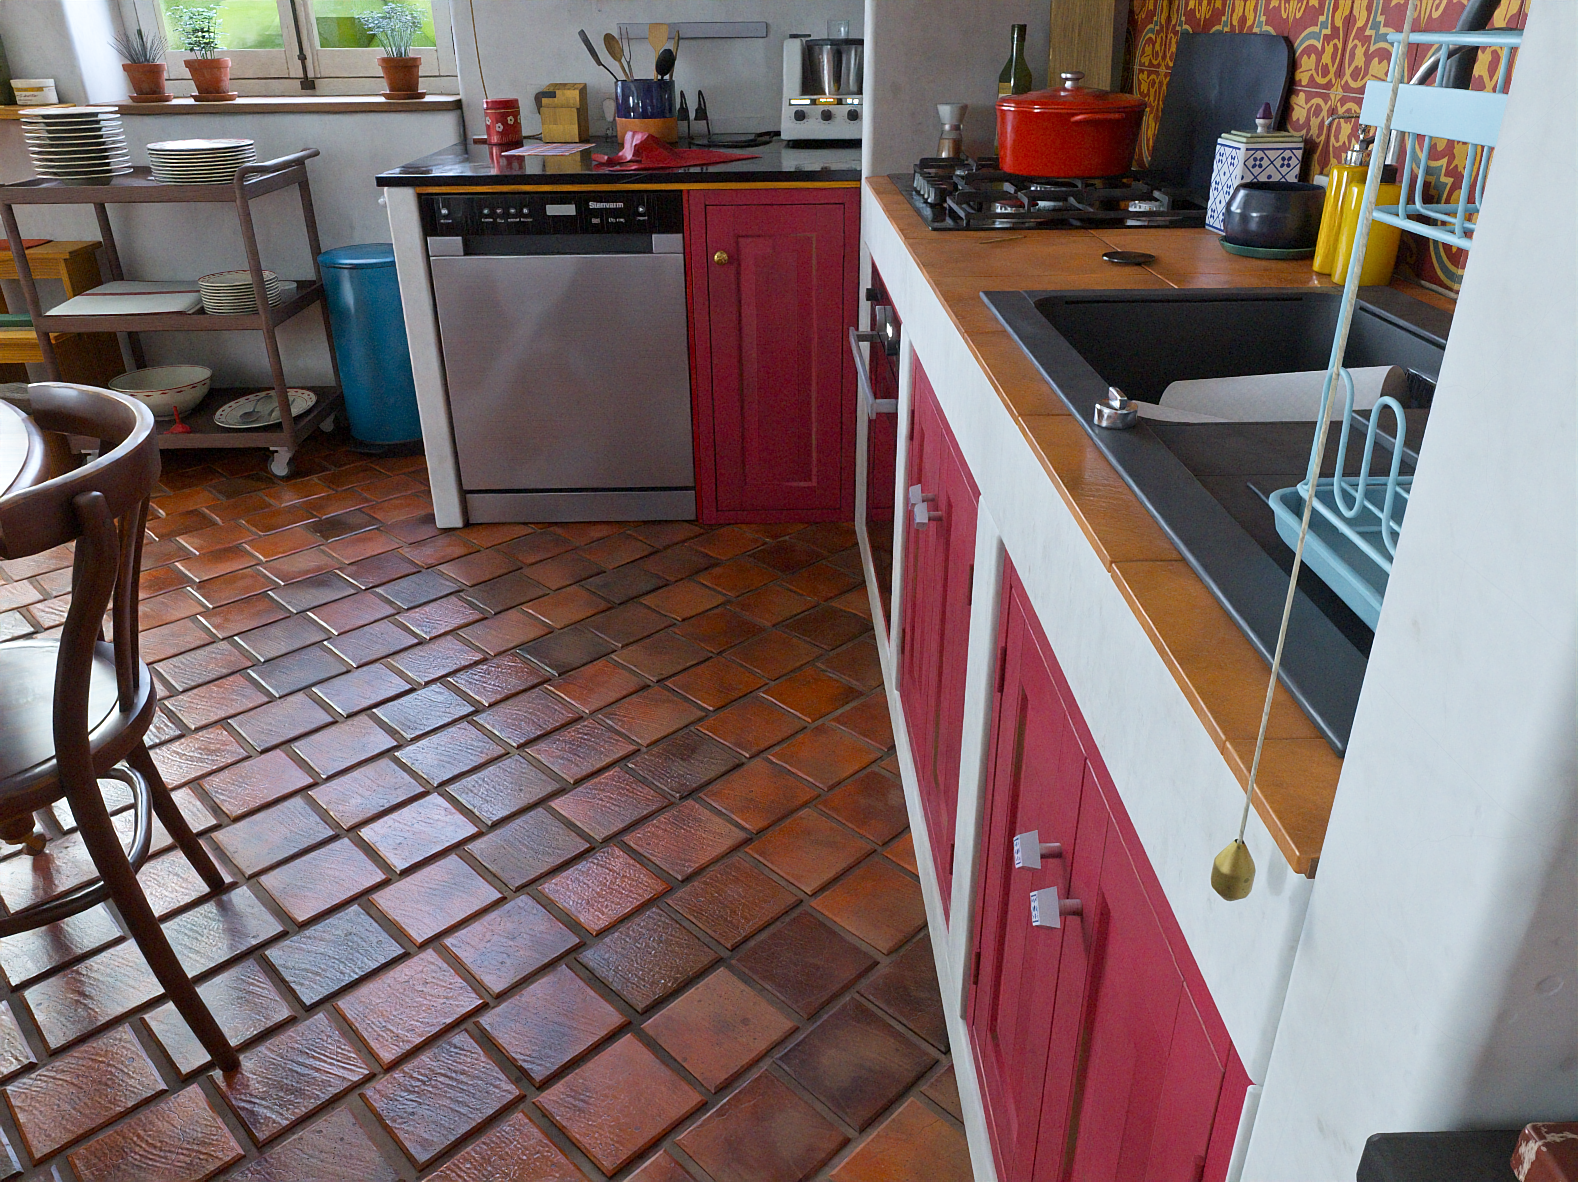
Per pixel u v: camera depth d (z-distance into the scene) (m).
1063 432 0.946
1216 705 0.571
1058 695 0.911
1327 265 1.495
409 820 1.892
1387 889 0.407
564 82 3.369
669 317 2.749
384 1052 1.466
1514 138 0.331
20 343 3.224
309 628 2.496
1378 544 0.711
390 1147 1.348
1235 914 0.542
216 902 1.719
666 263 2.693
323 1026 1.505
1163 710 0.638
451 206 2.628
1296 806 0.497
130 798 1.952
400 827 1.875
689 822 1.879
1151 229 1.836
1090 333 1.391
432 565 2.782
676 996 1.552
